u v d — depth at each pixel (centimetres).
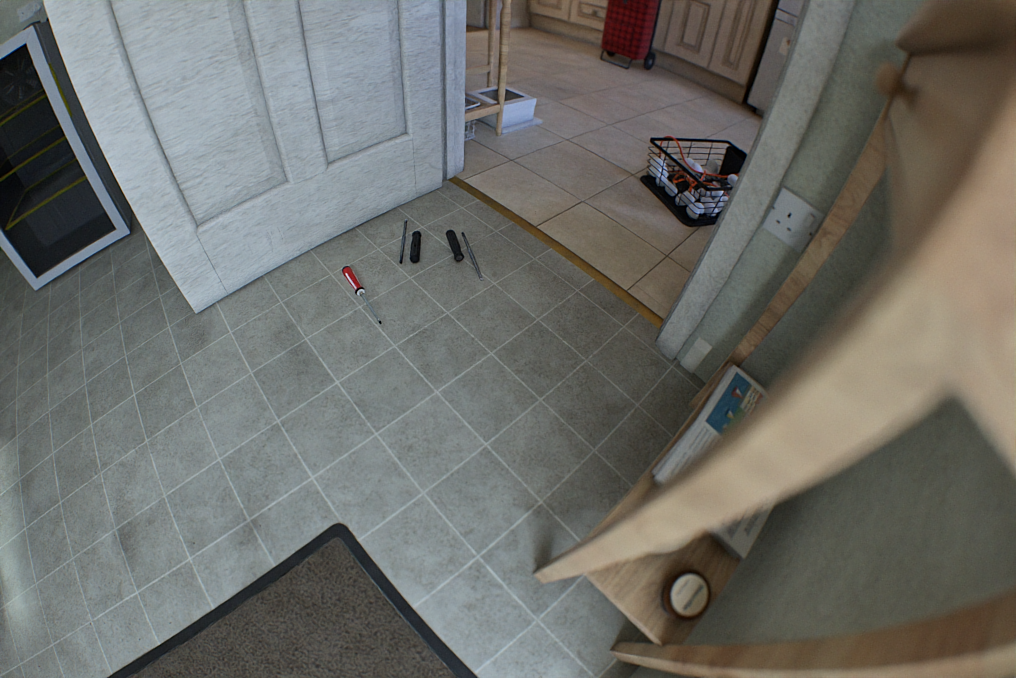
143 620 52.4
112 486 68.1
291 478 72.7
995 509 11.3
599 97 191.5
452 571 63.1
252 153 81.7
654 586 45.2
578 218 120.9
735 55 193.0
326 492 71.3
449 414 81.5
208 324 95.7
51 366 86.5
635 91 204.8
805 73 36.5
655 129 169.4
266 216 94.8
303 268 107.4
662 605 42.9
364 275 105.3
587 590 60.3
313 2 66.0
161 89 58.3
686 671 32.6
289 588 59.6
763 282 61.9
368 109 94.0
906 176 11.4
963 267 5.2
